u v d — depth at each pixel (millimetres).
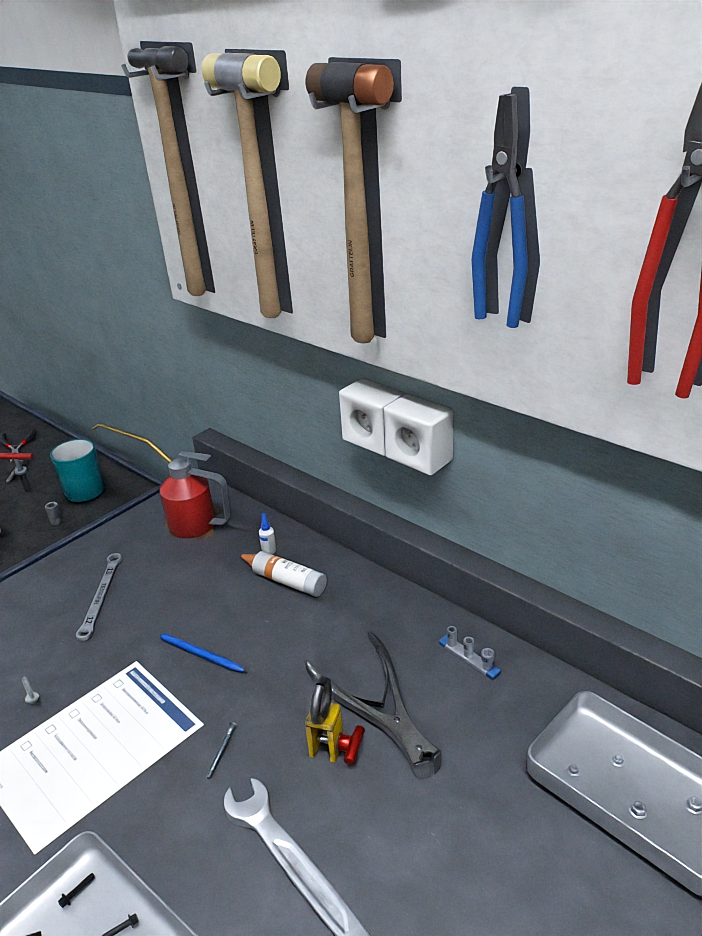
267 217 933
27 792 852
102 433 1684
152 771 864
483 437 935
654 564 850
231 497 1302
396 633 1016
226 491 1179
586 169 667
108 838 801
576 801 777
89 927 719
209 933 717
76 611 1089
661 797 792
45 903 740
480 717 898
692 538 803
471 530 1024
